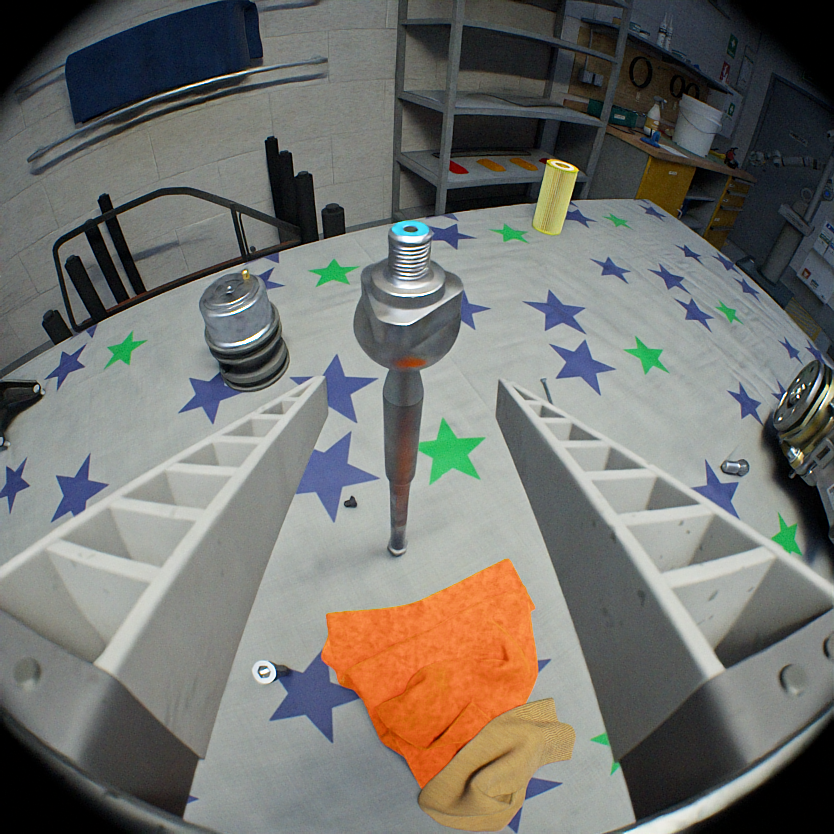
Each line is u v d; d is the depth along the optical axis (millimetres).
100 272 1284
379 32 1070
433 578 328
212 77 870
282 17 867
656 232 794
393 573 329
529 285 588
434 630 291
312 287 557
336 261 600
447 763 221
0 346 1126
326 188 1595
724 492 382
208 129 1115
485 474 392
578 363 492
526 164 1615
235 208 1023
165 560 56
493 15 1123
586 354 503
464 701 254
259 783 200
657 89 1697
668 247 751
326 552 337
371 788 210
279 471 85
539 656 286
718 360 525
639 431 432
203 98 1001
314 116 1289
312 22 934
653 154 1366
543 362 488
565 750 226
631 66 1474
